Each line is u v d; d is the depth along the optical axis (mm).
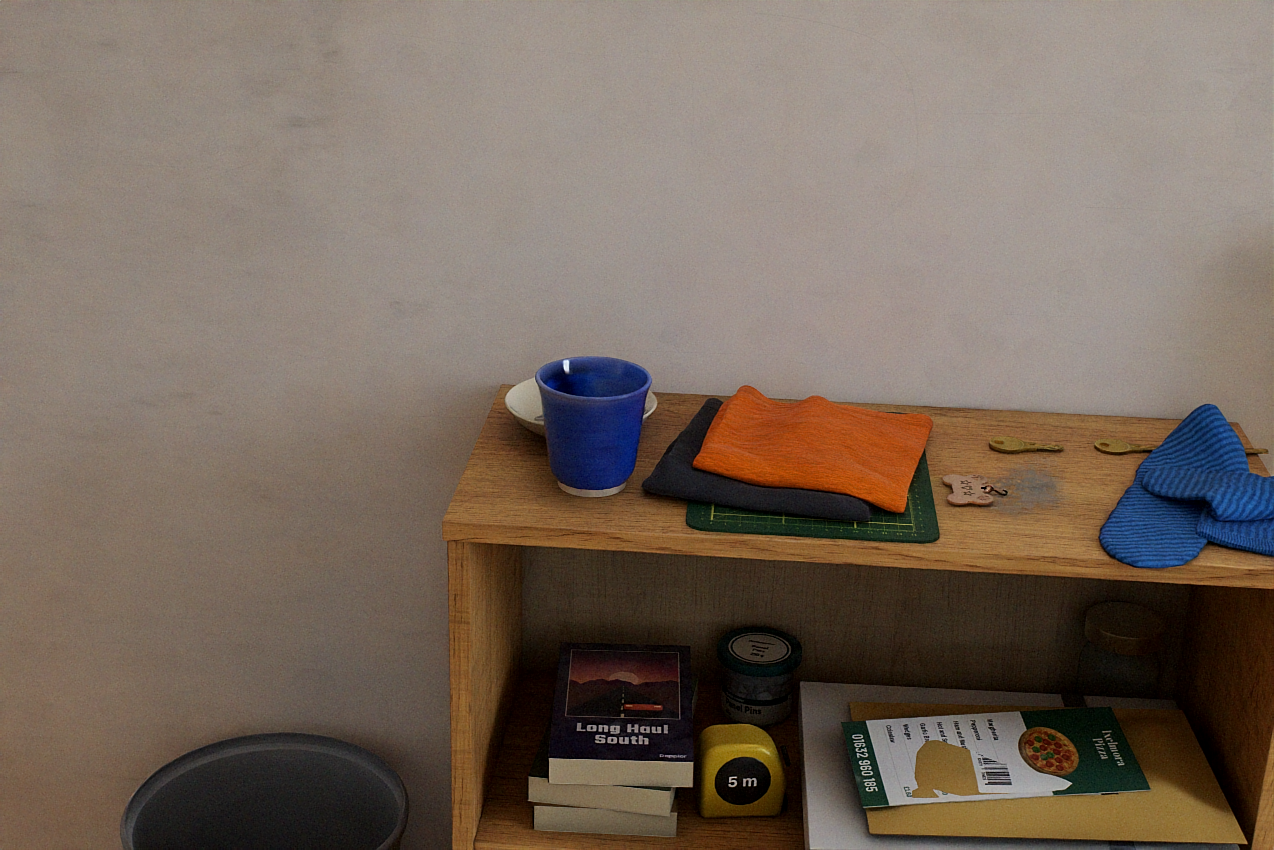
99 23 1417
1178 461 1350
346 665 1616
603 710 1400
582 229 1446
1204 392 1452
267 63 1418
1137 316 1434
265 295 1491
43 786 1693
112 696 1650
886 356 1464
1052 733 1354
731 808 1377
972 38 1364
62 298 1507
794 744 1483
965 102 1382
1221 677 1391
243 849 1636
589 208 1439
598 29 1386
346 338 1499
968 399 1472
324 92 1423
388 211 1454
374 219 1458
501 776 1429
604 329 1476
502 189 1440
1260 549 1219
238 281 1488
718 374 1482
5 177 1472
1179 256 1413
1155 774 1312
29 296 1509
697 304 1461
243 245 1476
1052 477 1337
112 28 1418
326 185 1451
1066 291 1431
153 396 1534
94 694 1650
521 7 1384
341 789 1615
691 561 1533
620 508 1268
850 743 1349
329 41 1407
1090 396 1462
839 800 1313
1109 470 1352
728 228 1436
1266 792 1269
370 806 1598
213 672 1631
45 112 1448
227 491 1561
